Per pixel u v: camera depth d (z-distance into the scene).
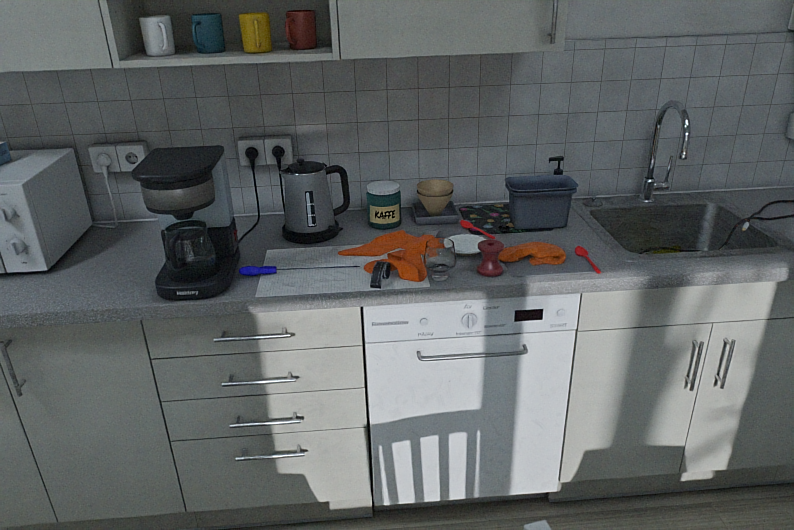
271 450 1.876
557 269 1.712
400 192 2.000
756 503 2.124
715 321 1.799
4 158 1.819
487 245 1.674
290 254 1.850
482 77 2.010
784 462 2.069
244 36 1.655
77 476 1.861
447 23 1.625
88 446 1.816
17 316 1.574
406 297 1.639
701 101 2.102
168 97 1.960
